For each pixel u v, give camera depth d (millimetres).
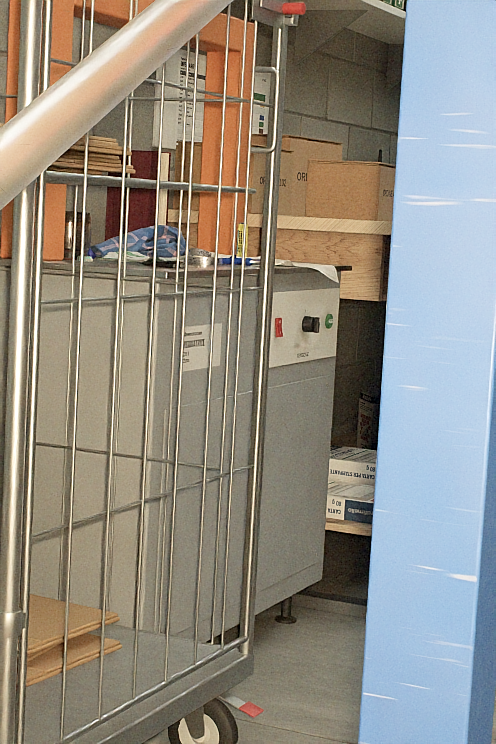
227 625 2860
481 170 978
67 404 2520
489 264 981
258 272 2785
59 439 2582
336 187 3294
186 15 609
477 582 1002
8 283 2603
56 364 2573
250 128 2207
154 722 2107
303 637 3166
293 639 3147
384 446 1022
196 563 2699
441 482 1007
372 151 5008
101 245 2884
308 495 3167
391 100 5128
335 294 3192
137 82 578
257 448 2343
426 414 1007
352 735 2588
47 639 2245
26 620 1770
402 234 1005
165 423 2536
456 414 998
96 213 3413
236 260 2887
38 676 2200
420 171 996
